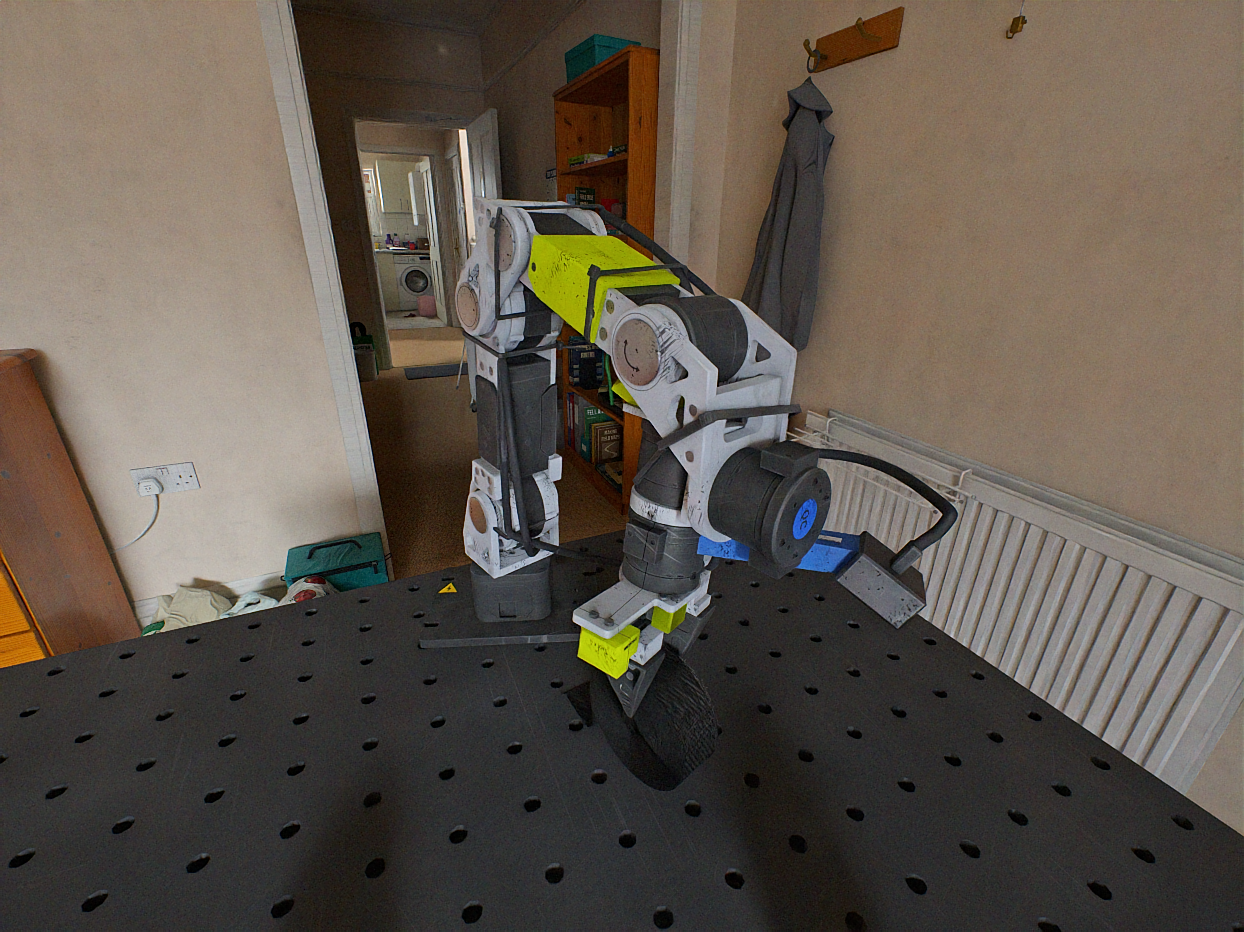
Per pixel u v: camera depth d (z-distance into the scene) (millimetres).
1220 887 351
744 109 1855
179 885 344
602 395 2691
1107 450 1085
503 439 448
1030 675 1164
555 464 525
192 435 1579
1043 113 1092
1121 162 997
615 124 2623
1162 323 981
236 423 1616
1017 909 338
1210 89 884
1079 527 1032
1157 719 974
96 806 389
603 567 674
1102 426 1086
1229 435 927
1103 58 997
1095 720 1060
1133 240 999
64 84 1234
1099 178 1029
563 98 2459
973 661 534
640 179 2030
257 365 1587
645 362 296
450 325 7415
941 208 1306
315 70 4142
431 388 4543
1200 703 918
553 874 363
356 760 426
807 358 1775
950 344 1339
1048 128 1089
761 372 330
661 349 286
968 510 1225
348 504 1842
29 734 443
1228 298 903
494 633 548
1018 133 1137
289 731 449
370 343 4815
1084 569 1036
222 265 1471
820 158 1525
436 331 7050
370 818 384
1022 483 1195
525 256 368
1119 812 395
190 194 1392
